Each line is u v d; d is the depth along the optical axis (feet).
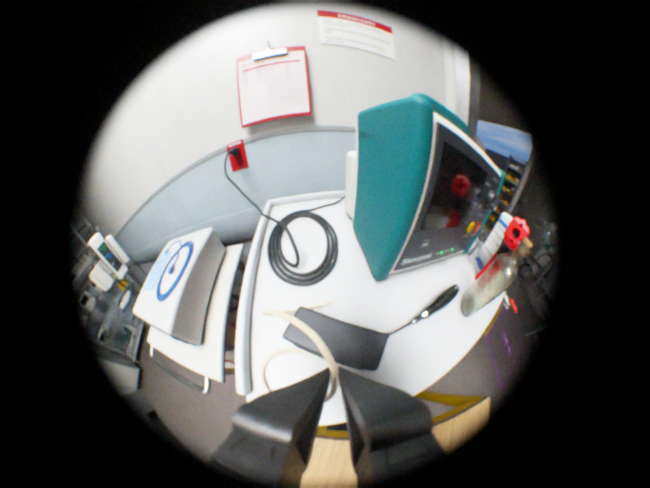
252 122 0.874
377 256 0.594
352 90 0.737
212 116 0.690
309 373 0.386
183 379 0.361
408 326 0.475
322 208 1.287
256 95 0.648
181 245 1.093
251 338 0.497
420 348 0.373
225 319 0.972
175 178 1.012
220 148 1.023
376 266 0.613
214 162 1.122
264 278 0.756
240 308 0.543
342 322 0.383
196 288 0.896
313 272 0.749
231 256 1.550
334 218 1.149
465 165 0.210
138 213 0.962
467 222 0.414
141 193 0.797
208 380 0.474
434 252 0.555
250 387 0.301
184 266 0.845
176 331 0.482
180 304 0.635
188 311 0.702
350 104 0.885
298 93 0.721
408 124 0.195
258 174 1.394
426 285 0.612
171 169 0.899
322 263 0.784
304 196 1.386
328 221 1.121
